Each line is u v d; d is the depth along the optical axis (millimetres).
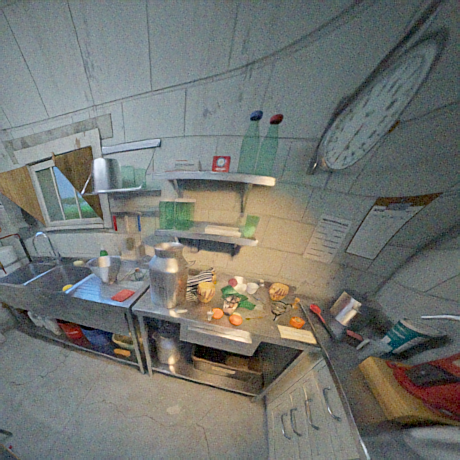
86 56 581
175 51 515
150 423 1253
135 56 544
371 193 608
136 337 1179
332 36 449
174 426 1242
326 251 873
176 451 1107
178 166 659
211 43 490
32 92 694
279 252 987
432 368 392
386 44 445
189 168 657
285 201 780
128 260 1377
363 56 454
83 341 1647
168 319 905
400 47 377
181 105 595
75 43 575
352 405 487
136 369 1639
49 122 748
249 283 1100
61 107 695
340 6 434
